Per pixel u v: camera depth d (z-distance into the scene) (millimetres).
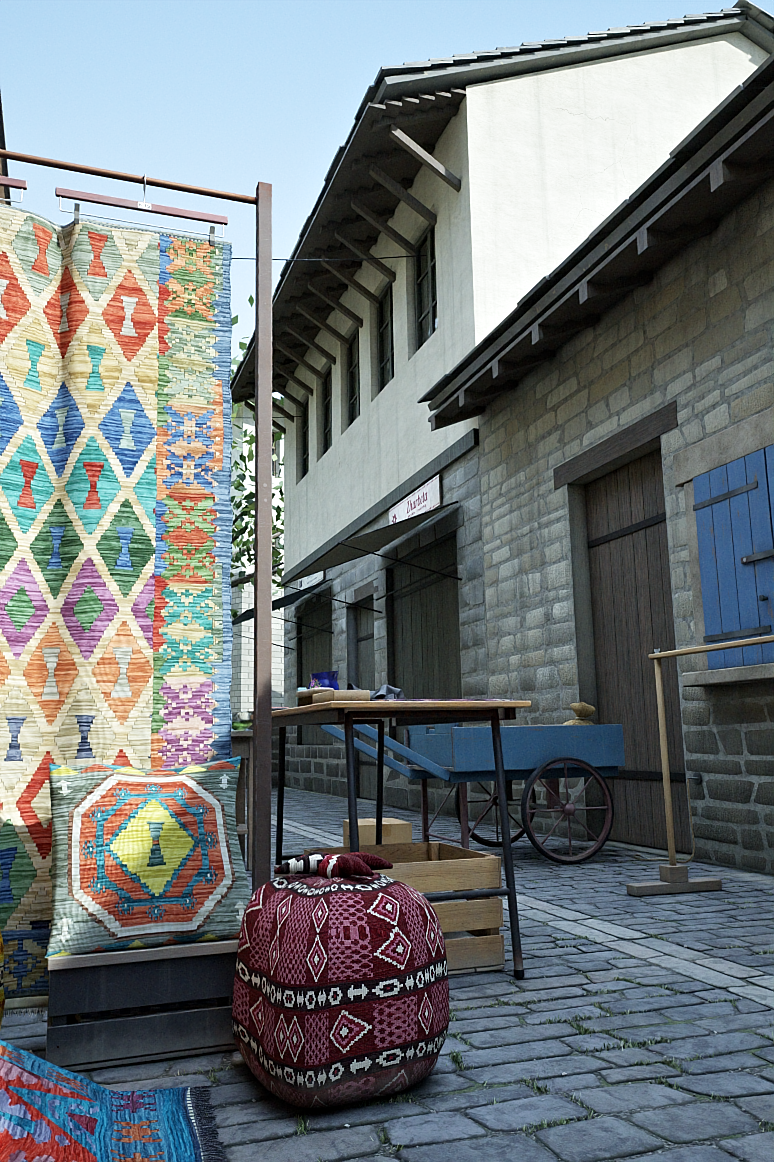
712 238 4755
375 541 8380
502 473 6938
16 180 2294
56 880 1908
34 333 2270
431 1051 1667
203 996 1918
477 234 7706
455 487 7773
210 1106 1623
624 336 5478
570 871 4394
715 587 4503
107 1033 1847
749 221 4505
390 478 9376
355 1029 1599
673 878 3741
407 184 9045
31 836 2099
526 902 3587
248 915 1793
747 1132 1504
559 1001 2239
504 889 2511
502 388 6714
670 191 4418
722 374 4638
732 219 4618
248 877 4394
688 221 4618
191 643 2249
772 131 3858
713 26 8850
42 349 2280
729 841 4457
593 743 4851
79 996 1842
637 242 4623
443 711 2605
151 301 2361
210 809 2047
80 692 2143
